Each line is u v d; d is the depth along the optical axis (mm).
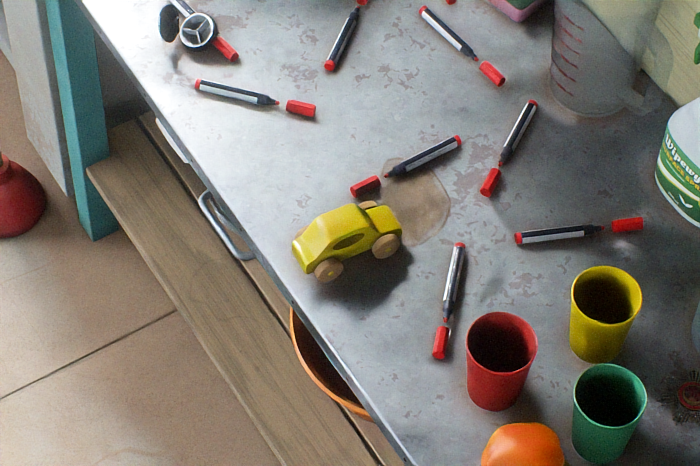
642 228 2157
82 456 2850
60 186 3133
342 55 2304
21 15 2846
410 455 1986
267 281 2803
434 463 1981
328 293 2101
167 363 2949
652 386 2043
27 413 2890
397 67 2295
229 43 2310
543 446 1913
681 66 2233
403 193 2184
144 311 3003
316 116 2247
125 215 2866
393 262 2128
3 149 3184
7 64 3292
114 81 2973
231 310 2772
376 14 2344
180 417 2893
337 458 2634
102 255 3064
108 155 2926
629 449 1997
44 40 2808
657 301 2107
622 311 2051
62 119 2969
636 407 1955
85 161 2904
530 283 2116
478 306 2097
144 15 2333
